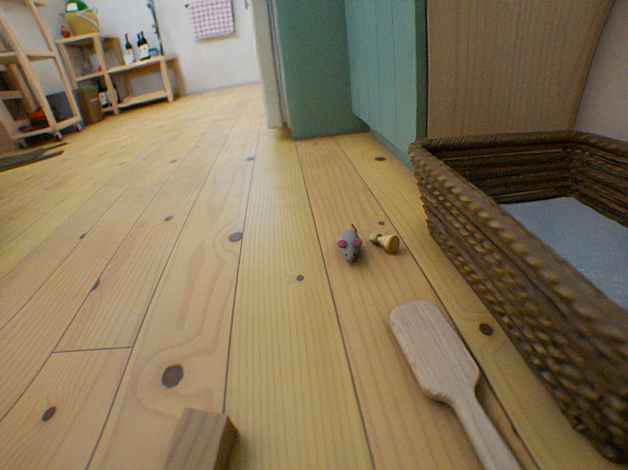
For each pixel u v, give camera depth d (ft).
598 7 1.343
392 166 2.348
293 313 1.177
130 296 1.334
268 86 2.981
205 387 0.922
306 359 0.993
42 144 6.691
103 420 0.817
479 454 0.629
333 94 3.027
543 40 1.398
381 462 0.687
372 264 1.380
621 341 0.447
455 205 1.067
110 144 4.704
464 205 0.984
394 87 1.785
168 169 2.915
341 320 1.124
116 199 2.419
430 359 0.864
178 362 1.011
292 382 0.923
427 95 1.527
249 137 3.570
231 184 2.357
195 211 2.024
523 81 1.504
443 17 1.315
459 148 1.455
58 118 7.224
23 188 3.267
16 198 2.941
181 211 2.050
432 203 1.291
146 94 10.131
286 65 2.836
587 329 0.535
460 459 0.662
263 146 3.162
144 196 2.383
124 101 9.271
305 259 1.461
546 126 1.652
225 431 0.721
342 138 3.122
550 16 1.341
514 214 1.382
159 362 1.012
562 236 1.203
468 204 0.931
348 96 3.052
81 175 3.305
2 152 6.660
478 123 1.608
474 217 0.946
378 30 1.830
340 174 2.300
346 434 0.764
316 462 0.705
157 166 3.067
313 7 2.587
